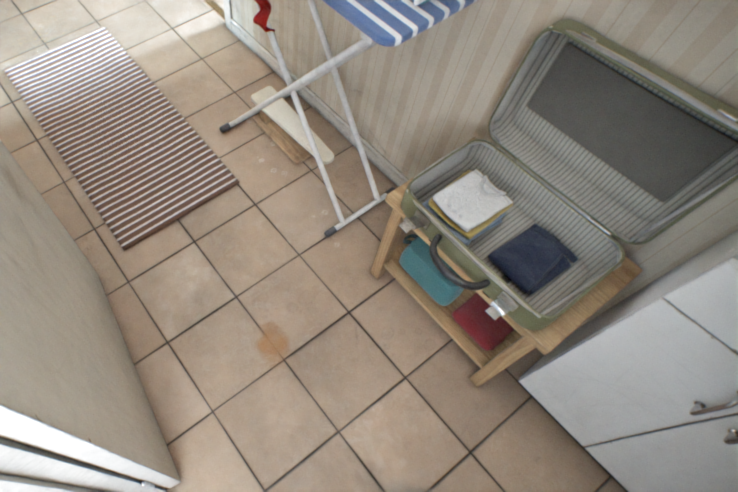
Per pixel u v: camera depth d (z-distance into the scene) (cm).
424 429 148.8
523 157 126.5
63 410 68.1
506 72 126.1
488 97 134.9
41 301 83.3
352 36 168.4
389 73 162.9
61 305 96.6
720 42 89.4
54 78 224.8
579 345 117.4
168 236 183.4
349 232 183.0
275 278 174.2
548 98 118.0
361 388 155.1
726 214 102.8
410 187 123.6
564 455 144.7
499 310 107.5
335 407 152.4
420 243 152.1
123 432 98.3
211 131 208.3
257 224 185.3
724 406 90.8
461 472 142.9
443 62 141.4
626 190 114.5
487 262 123.7
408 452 145.7
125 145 204.6
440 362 158.7
